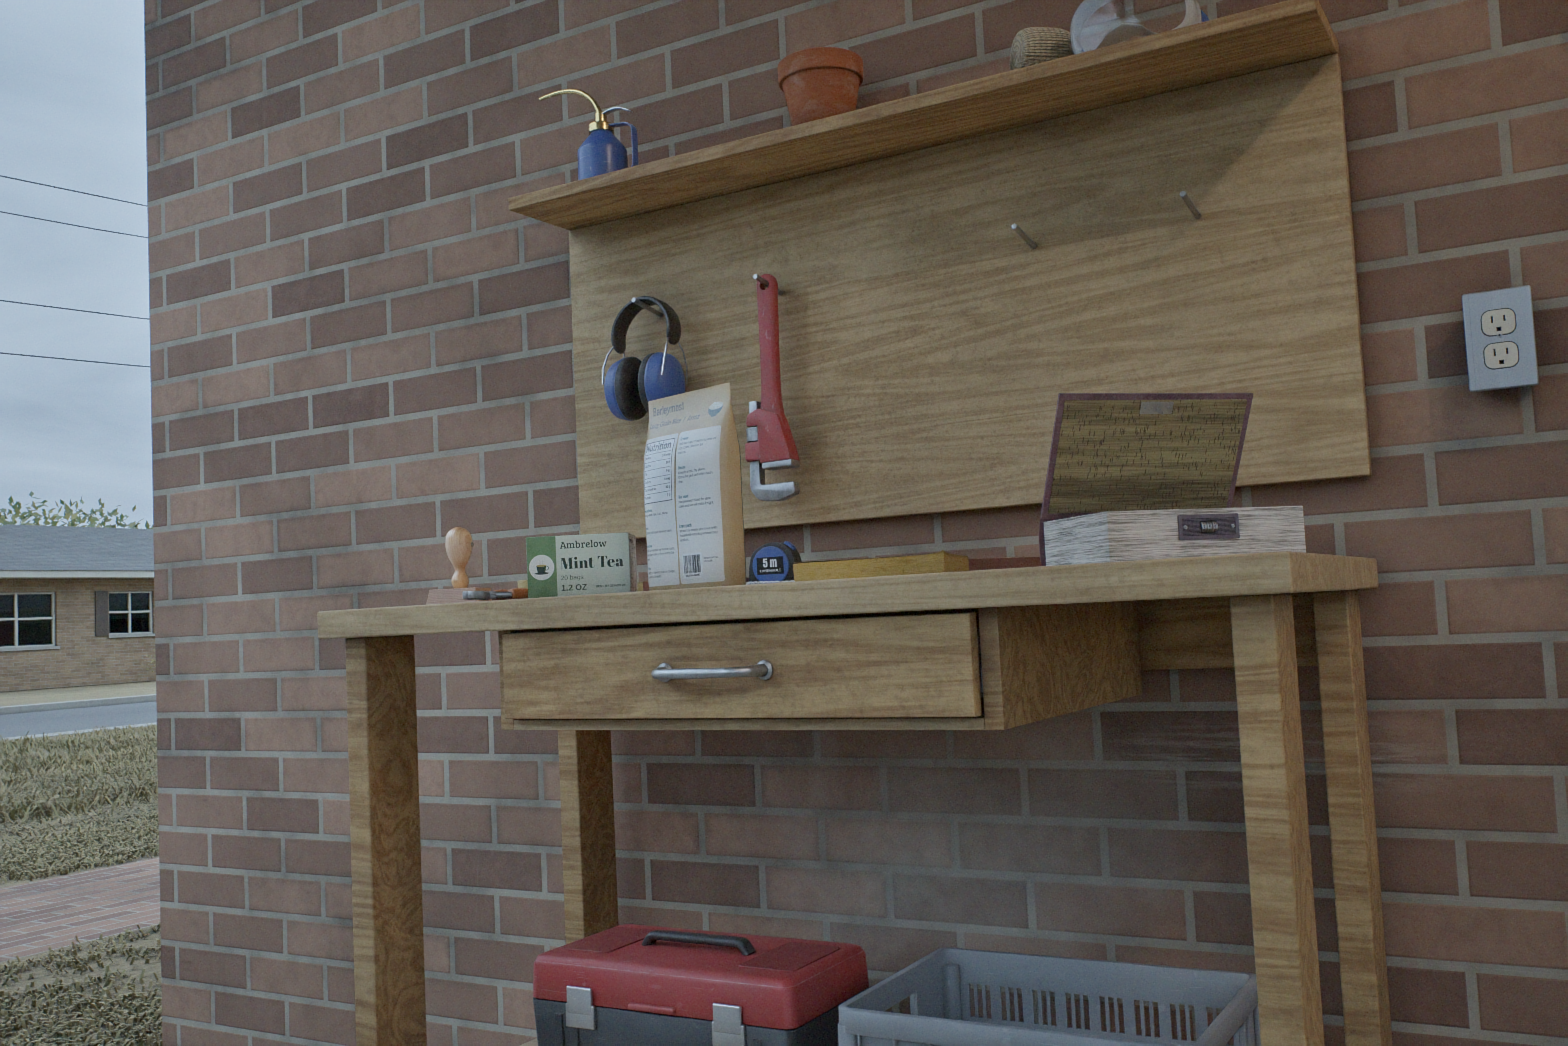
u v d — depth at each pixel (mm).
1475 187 1637
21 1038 2929
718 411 1567
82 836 6081
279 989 2629
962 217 1945
